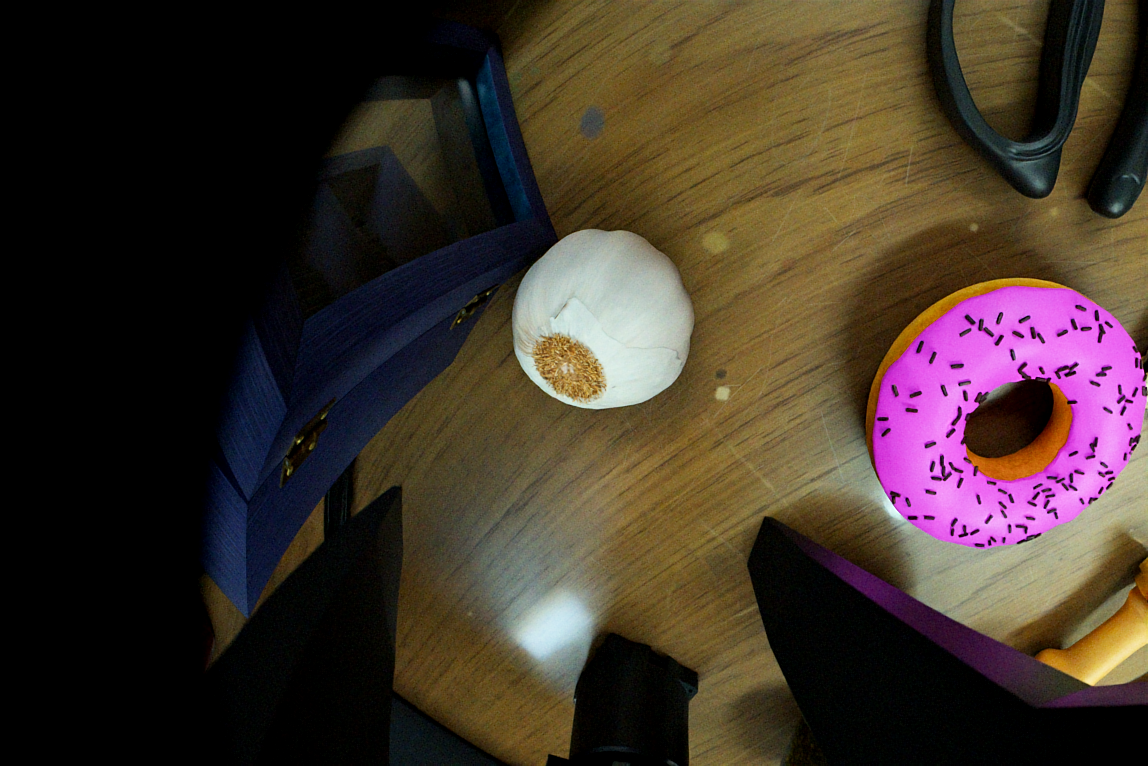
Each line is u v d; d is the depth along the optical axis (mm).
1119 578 306
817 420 171
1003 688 61
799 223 120
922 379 143
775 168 104
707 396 146
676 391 139
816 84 89
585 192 79
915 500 174
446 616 134
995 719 62
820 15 72
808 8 68
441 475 103
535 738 204
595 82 55
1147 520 279
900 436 154
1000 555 255
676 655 215
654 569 180
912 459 160
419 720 143
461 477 109
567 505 143
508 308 88
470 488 114
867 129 106
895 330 159
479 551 130
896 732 69
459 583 131
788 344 147
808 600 74
